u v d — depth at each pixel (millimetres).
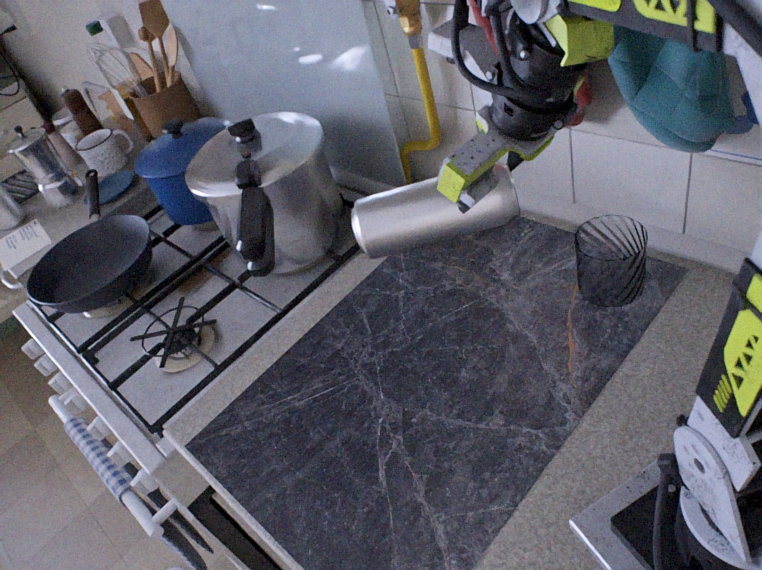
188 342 912
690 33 254
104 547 1725
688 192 701
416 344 766
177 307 976
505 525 573
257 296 963
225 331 967
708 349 650
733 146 624
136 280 1053
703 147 609
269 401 763
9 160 2367
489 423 656
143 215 1311
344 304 856
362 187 1067
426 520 597
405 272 870
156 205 1324
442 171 516
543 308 753
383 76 943
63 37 1927
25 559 1767
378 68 939
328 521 624
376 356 770
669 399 621
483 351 729
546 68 435
